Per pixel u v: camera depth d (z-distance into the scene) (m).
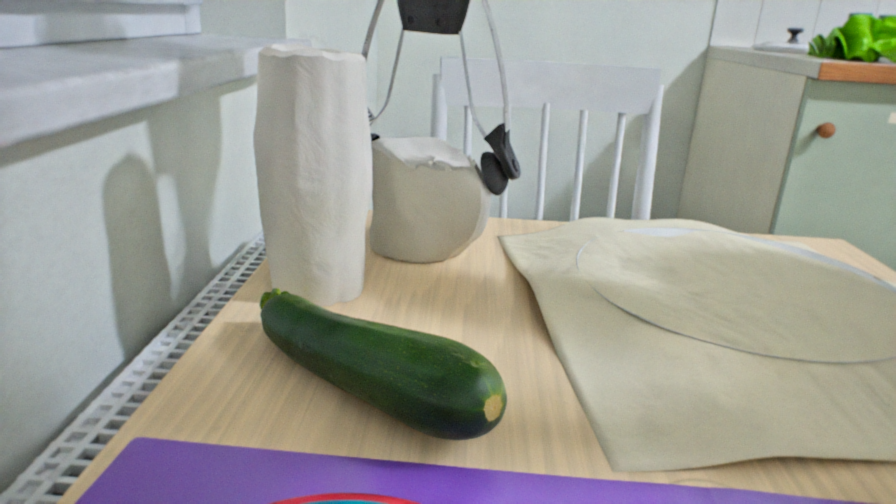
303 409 0.356
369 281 0.526
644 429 0.353
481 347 0.433
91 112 0.392
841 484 0.321
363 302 0.488
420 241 0.555
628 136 1.815
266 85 0.426
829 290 0.506
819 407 0.361
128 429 0.331
